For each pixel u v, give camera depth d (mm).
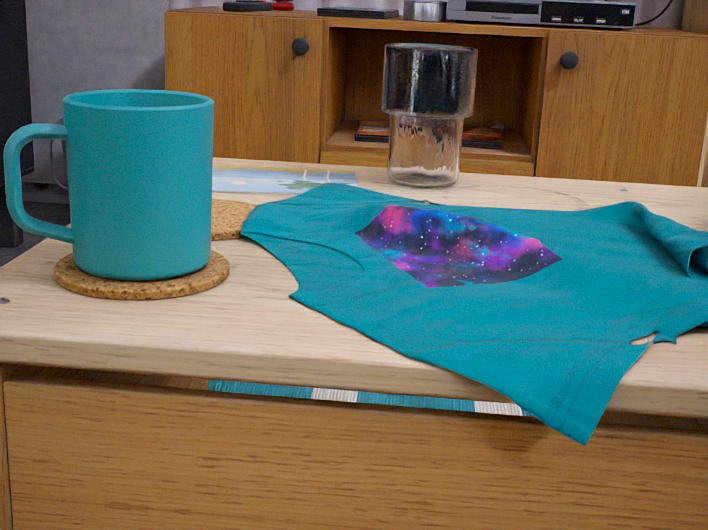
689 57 1740
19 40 1875
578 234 679
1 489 507
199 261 536
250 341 459
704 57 1737
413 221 627
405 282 552
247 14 1813
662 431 466
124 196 501
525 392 429
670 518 474
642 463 467
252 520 497
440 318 496
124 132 490
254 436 483
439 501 484
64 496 504
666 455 465
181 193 512
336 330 478
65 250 592
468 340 467
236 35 1806
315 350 451
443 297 529
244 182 799
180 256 522
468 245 603
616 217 719
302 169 865
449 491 482
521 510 481
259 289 535
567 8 1810
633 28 1811
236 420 482
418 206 741
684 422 544
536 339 472
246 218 666
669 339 484
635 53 1747
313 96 1826
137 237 508
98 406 487
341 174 850
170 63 1834
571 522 480
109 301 505
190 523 501
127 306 499
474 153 1848
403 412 473
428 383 444
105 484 500
